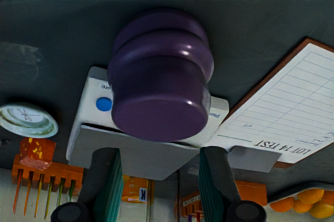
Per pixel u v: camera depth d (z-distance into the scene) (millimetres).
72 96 405
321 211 855
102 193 121
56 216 107
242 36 301
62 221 105
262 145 515
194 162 600
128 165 479
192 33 260
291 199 807
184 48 249
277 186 738
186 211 800
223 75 358
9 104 388
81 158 462
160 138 284
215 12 275
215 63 339
